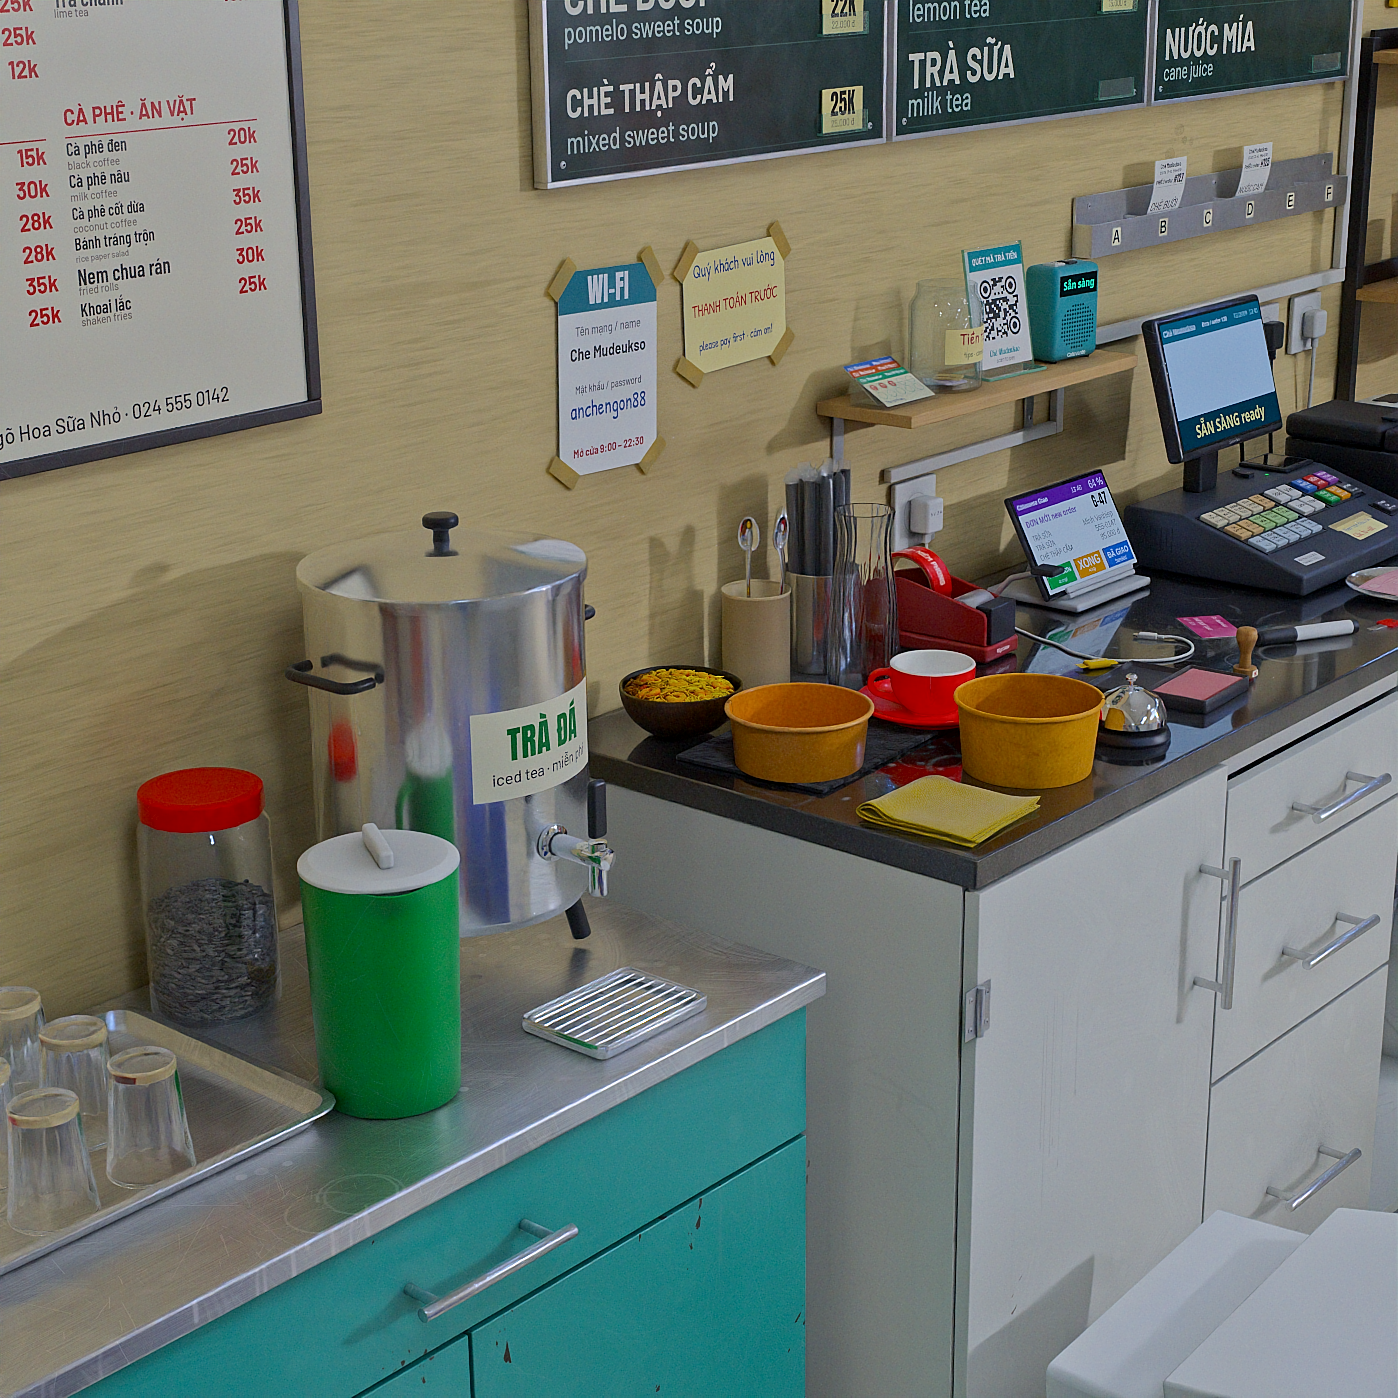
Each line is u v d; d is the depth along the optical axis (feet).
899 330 9.681
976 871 7.419
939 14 9.379
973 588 9.432
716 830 8.095
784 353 9.167
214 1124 6.553
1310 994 9.395
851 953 7.836
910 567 10.055
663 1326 7.262
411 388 7.785
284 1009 7.245
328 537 7.644
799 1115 7.584
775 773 8.021
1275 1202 9.526
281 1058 6.941
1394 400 11.800
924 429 9.940
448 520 7.079
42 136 6.543
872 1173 8.011
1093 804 7.871
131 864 7.310
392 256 7.618
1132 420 11.152
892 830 7.650
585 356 8.339
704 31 8.402
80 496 6.917
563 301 8.207
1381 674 9.331
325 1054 6.594
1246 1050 9.065
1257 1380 7.145
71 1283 5.829
